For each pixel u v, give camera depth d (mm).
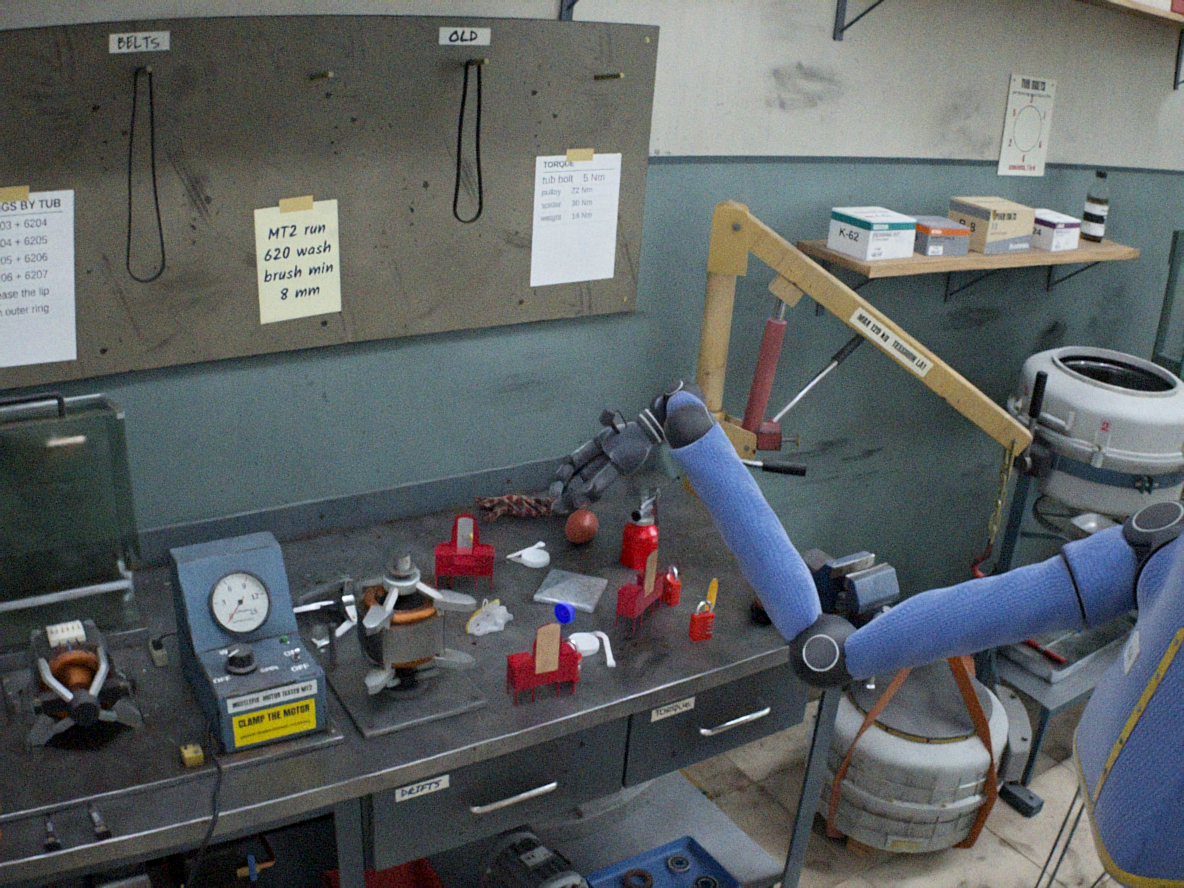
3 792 1335
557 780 1748
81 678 1450
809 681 1753
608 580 2070
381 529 2172
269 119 1811
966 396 2360
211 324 1882
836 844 2679
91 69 1611
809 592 1781
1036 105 2894
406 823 1606
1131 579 1606
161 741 1494
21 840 1275
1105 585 1603
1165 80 3227
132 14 1629
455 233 2085
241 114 1781
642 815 2469
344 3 1823
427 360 2165
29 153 1602
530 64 2043
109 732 1493
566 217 2204
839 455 2926
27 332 1698
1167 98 3264
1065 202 3118
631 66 2162
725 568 2147
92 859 1302
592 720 1710
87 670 1462
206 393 1936
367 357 2092
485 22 1962
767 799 2829
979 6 2654
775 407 2732
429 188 2023
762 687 1949
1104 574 1606
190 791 1425
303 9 1787
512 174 2106
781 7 2326
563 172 2164
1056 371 2756
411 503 2219
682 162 2330
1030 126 2908
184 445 1945
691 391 1972
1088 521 2608
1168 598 1443
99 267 1735
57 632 1450
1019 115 2867
